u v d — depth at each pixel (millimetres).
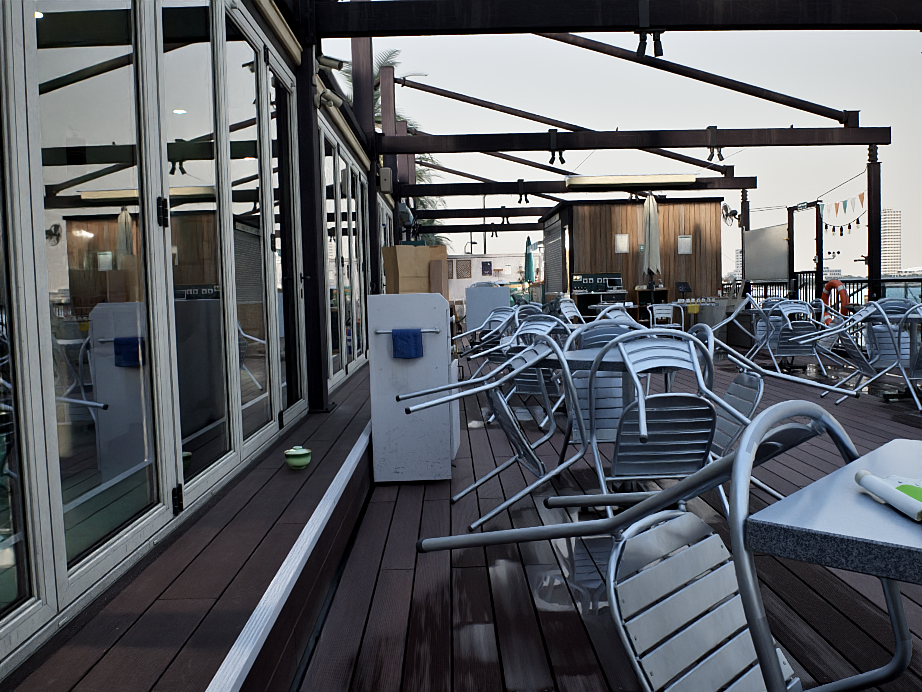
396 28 5170
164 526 2573
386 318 4275
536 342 3863
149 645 1759
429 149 9731
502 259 26562
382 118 13986
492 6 5173
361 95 9610
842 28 5287
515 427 3530
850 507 1107
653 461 3383
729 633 1483
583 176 13731
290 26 5081
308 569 2449
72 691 1550
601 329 4112
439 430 4319
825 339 9424
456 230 23139
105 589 2096
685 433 3271
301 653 2291
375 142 9632
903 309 7179
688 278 15092
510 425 3688
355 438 4259
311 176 5156
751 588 1079
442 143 9729
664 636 1367
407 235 18590
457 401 4648
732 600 1539
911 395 6804
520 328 6392
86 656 1706
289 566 2255
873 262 9921
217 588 2103
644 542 1439
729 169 14220
